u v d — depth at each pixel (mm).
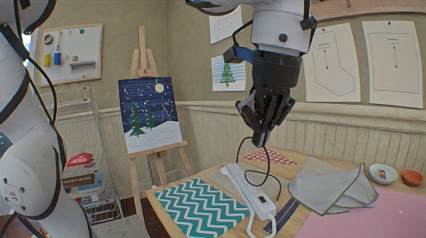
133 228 388
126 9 1192
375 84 303
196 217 280
